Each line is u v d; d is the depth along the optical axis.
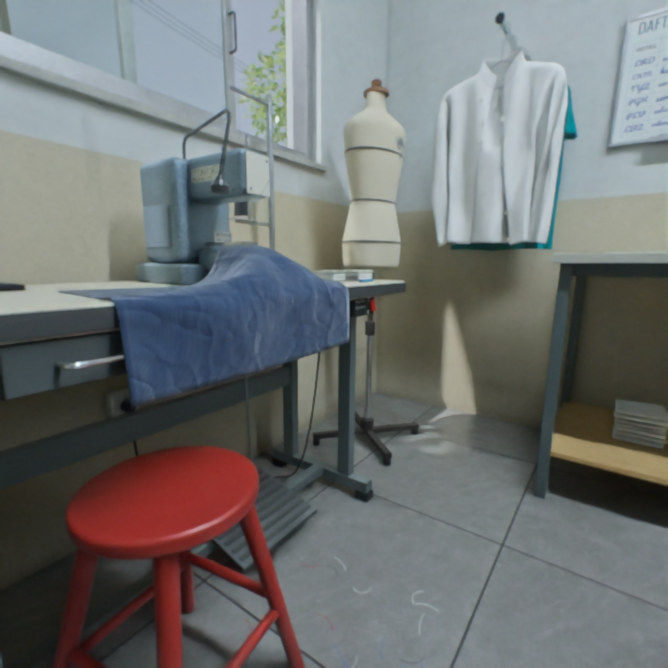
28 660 0.772
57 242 1.030
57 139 1.006
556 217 1.859
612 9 1.648
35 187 0.980
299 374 1.898
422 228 2.230
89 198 1.078
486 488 1.490
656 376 1.738
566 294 1.292
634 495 1.462
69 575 1.071
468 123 1.670
